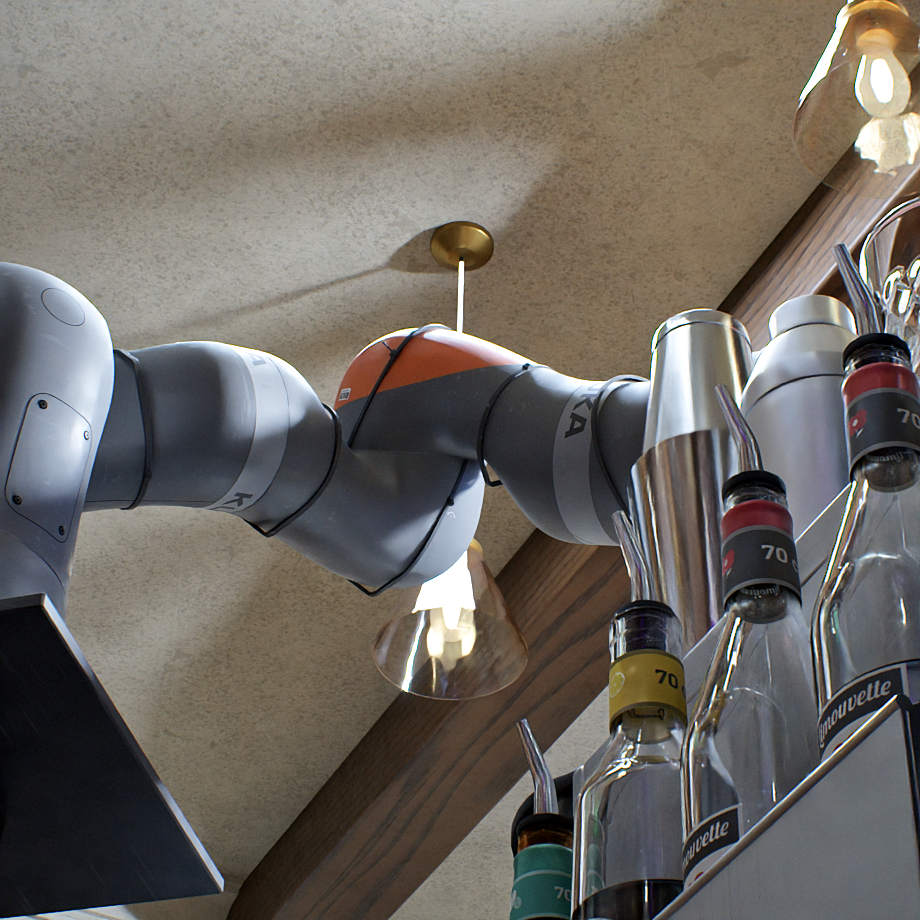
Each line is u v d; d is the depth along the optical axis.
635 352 3.656
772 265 3.445
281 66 3.263
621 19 3.195
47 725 1.551
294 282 3.560
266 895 4.592
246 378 1.952
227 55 3.250
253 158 3.384
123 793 1.606
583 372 3.689
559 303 3.583
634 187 3.413
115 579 4.075
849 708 0.848
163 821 1.630
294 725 4.372
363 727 4.373
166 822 1.631
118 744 1.565
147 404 1.931
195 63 3.261
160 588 4.090
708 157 3.369
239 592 4.094
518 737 4.066
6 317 1.760
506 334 3.632
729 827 0.907
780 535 1.024
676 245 3.493
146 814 1.624
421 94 3.295
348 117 3.327
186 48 3.242
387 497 2.051
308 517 2.015
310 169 3.398
